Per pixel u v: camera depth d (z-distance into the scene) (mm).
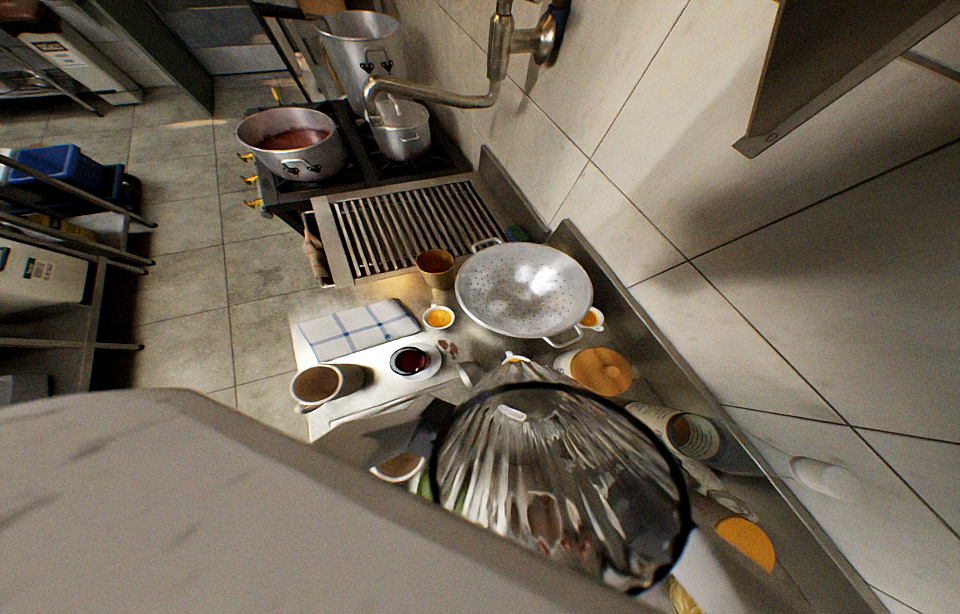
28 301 988
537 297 505
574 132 398
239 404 1163
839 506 276
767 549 299
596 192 408
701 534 56
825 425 257
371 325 467
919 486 215
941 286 167
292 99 2211
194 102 2120
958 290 163
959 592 219
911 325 185
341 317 456
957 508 201
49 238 1312
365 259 634
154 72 2104
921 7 130
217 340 1282
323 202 707
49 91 1792
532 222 612
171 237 1534
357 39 649
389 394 428
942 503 207
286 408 1165
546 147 475
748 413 328
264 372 1228
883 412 216
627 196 358
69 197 1434
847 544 285
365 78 740
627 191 355
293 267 1488
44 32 1600
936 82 143
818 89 171
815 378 249
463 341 475
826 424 256
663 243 338
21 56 1838
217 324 1318
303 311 484
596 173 392
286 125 745
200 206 1648
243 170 1808
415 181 762
